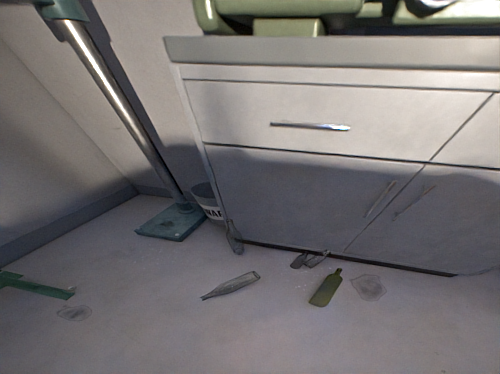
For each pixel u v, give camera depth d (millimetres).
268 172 504
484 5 254
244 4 307
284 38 272
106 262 887
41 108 791
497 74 261
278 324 688
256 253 951
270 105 356
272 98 345
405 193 472
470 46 244
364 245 733
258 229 795
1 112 704
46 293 756
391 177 440
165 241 1002
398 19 279
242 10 315
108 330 660
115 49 610
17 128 752
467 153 359
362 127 357
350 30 471
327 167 452
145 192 1334
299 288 804
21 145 777
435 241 619
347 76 295
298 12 306
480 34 412
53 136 854
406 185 452
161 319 693
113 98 585
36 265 866
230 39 285
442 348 640
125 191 1258
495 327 697
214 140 450
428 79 279
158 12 513
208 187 1017
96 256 914
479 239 567
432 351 632
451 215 505
